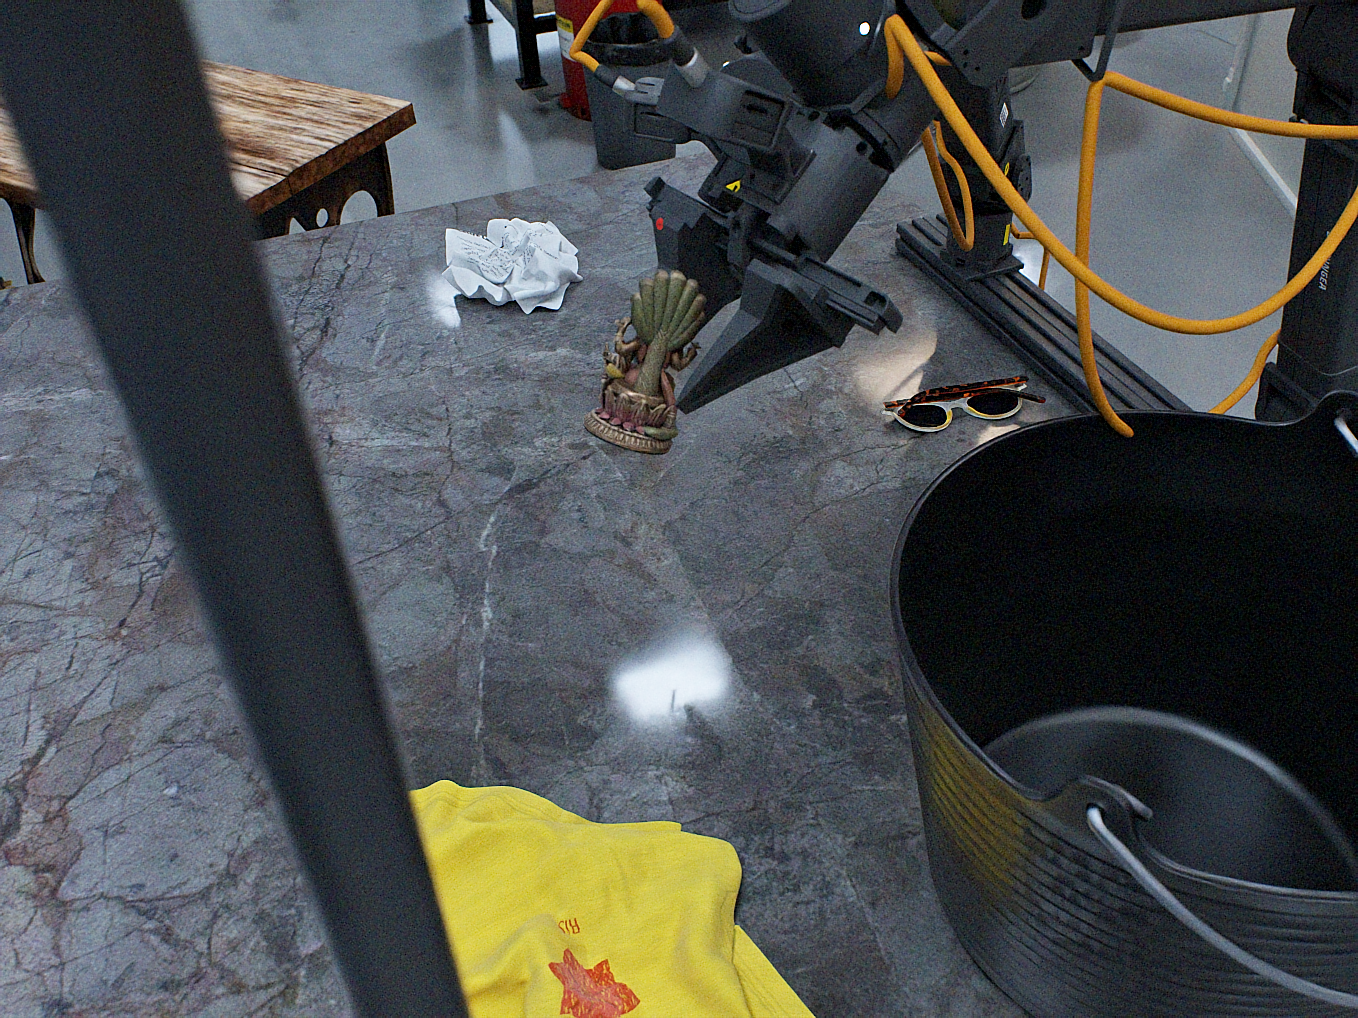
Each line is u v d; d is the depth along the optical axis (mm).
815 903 758
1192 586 798
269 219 1622
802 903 759
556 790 832
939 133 1155
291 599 145
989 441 727
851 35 571
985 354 1210
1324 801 785
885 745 849
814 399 1165
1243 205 2962
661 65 3082
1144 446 759
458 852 768
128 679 928
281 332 133
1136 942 567
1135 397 1093
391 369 1236
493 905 756
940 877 710
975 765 562
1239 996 576
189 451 130
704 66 542
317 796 166
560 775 841
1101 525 783
